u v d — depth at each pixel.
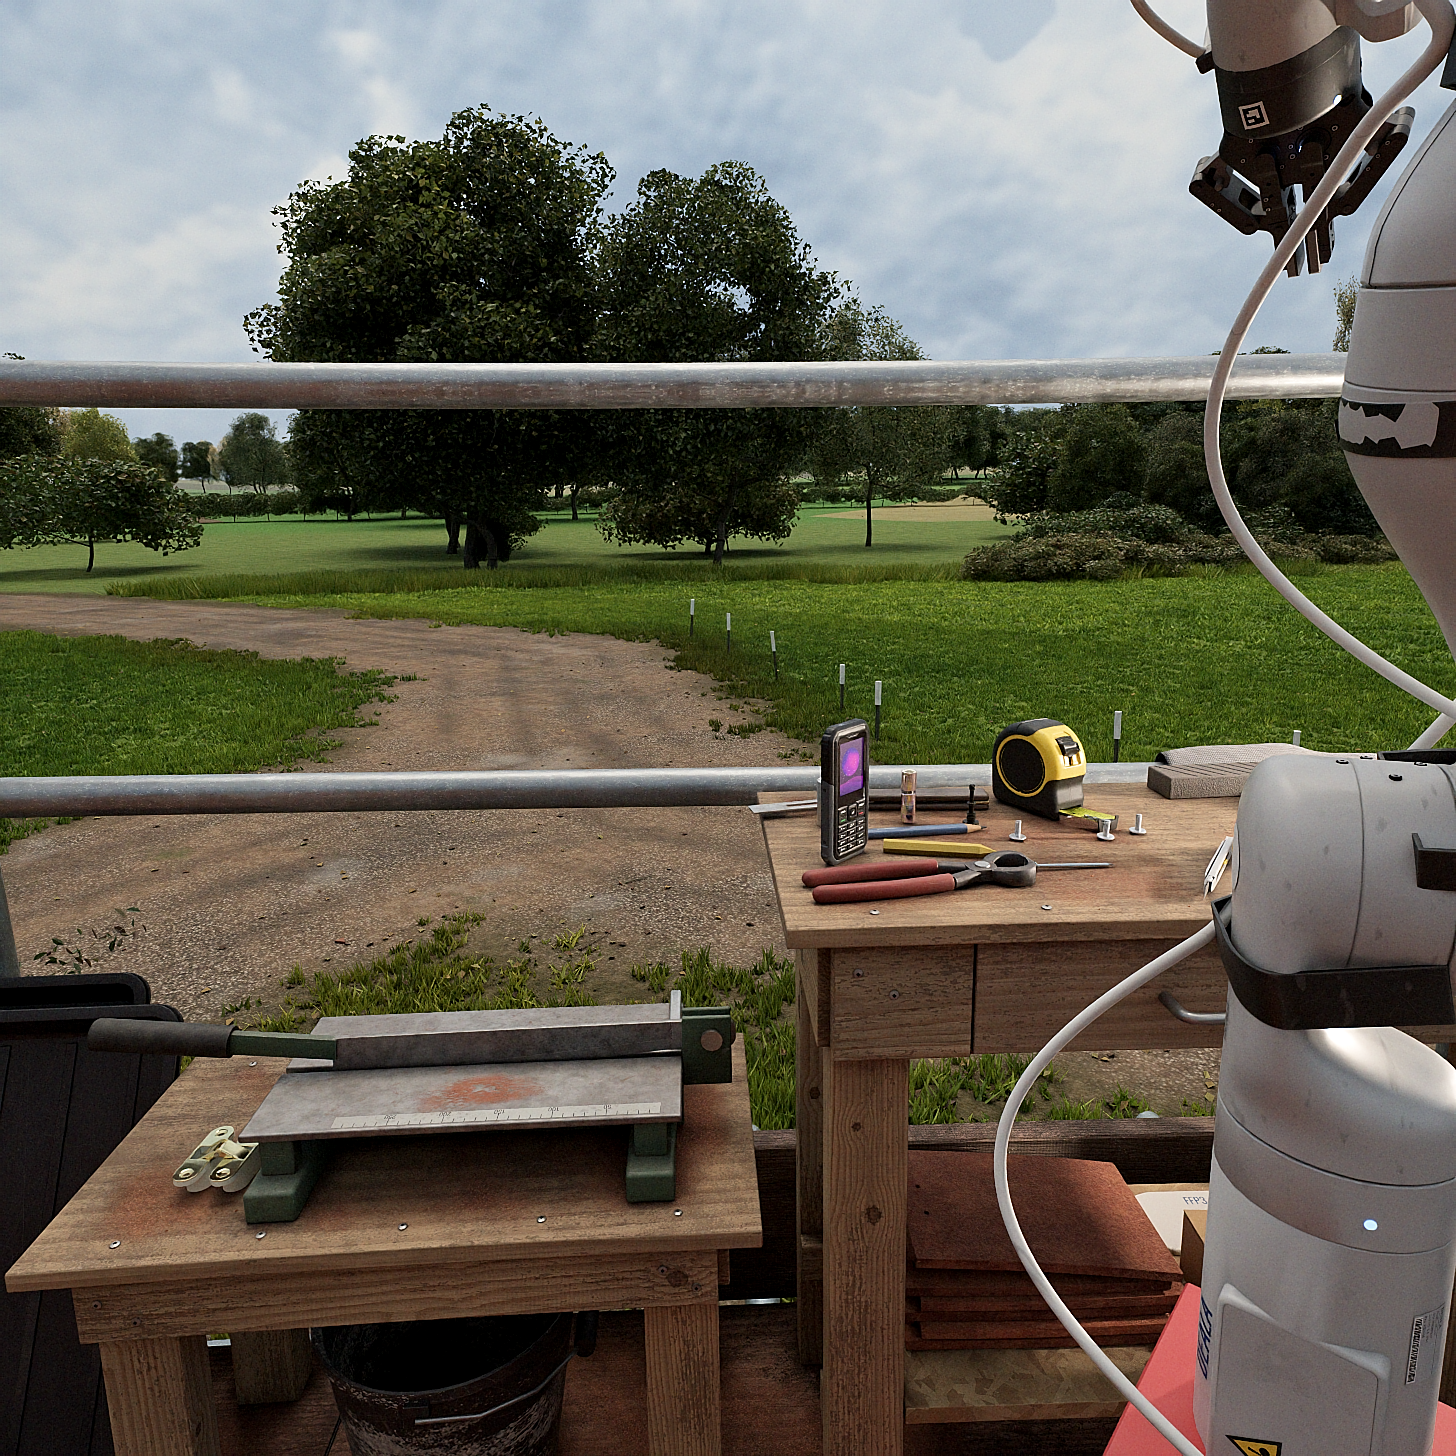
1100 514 44.574
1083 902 0.851
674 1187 0.938
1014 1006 0.847
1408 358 0.328
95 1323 0.913
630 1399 1.208
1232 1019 0.447
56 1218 0.944
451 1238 0.902
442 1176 0.981
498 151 46.097
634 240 42.436
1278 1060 0.413
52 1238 0.920
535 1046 1.033
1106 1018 0.852
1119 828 1.027
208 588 37.586
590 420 48.152
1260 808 0.416
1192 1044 0.861
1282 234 0.723
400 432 46.641
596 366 1.132
